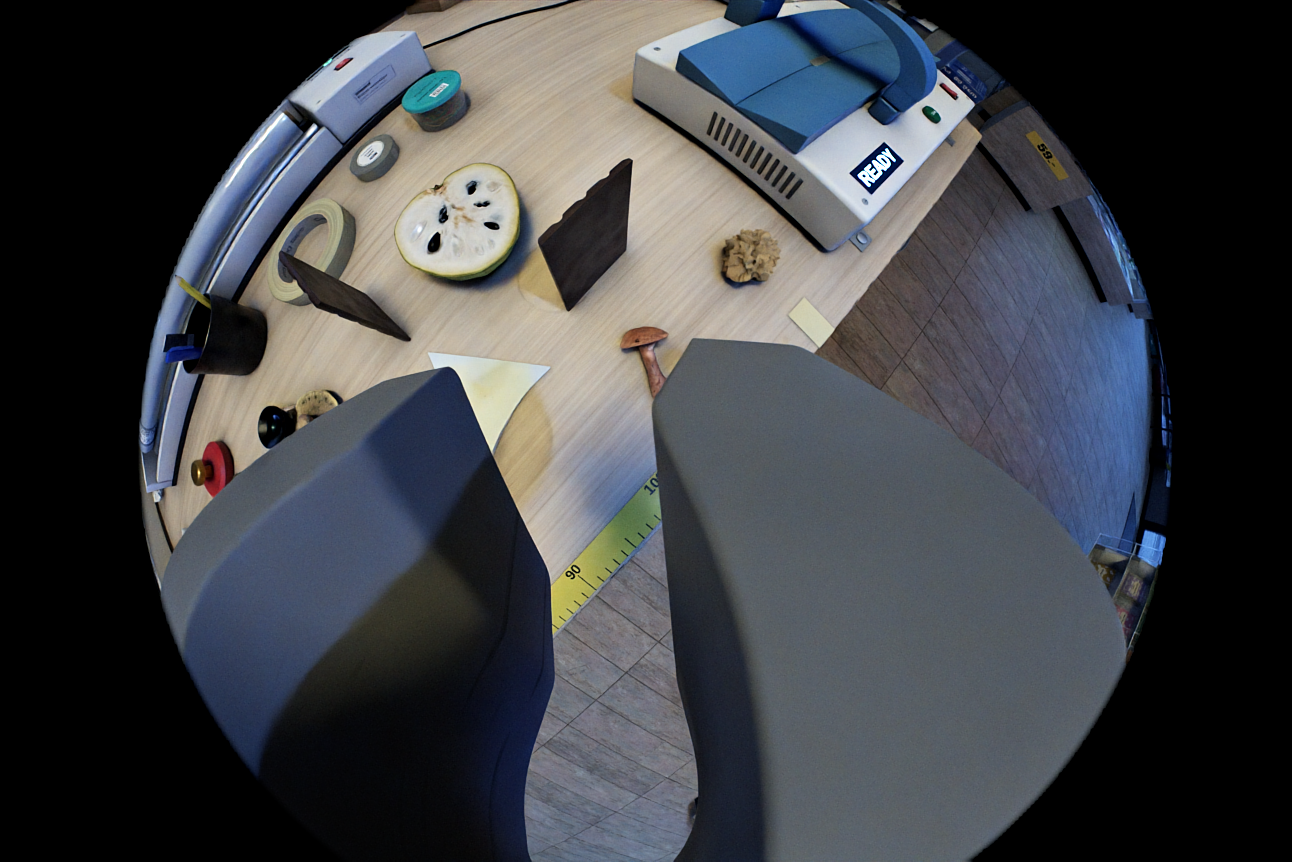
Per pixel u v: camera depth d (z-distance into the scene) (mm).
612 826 1331
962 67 422
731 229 304
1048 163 841
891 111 212
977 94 441
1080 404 1432
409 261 239
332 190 260
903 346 1276
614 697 1271
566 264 221
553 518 308
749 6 181
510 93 272
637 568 1241
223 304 190
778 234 308
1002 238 1301
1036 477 1407
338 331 277
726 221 303
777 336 314
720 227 303
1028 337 1348
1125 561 597
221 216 157
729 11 198
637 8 269
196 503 262
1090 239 1147
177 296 146
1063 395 1404
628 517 313
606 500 311
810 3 214
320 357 277
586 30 269
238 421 268
